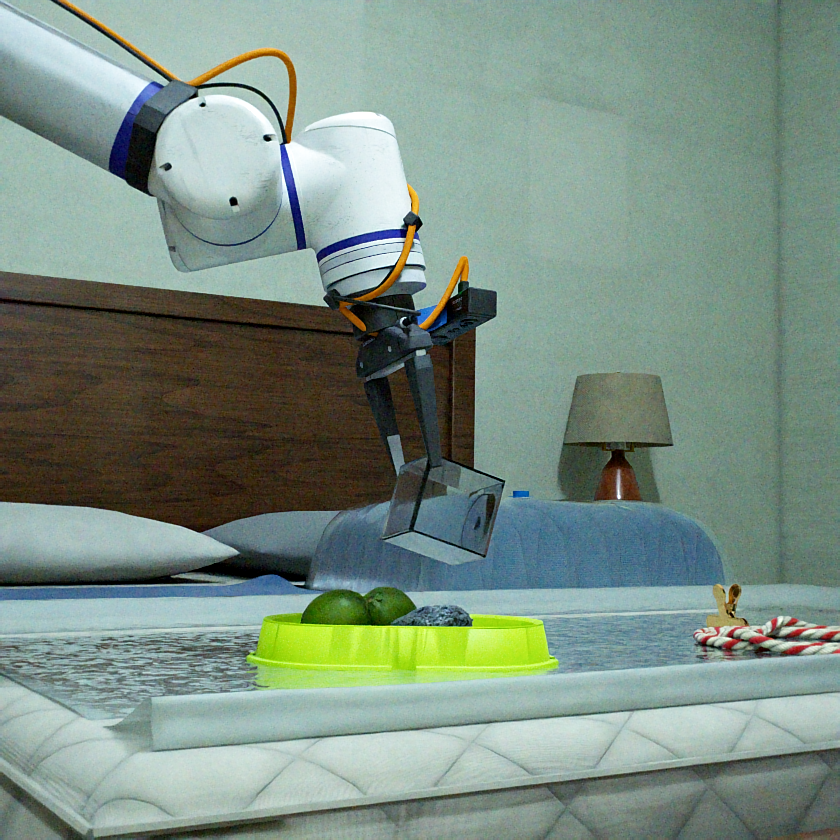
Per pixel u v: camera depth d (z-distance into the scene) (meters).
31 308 2.714
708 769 0.900
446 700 0.957
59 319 2.744
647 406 3.249
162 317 2.865
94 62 1.041
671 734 0.899
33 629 1.451
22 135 2.795
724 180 3.902
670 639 1.454
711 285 3.850
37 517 2.238
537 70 3.548
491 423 3.403
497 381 3.421
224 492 2.920
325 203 1.171
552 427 3.508
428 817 0.781
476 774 0.805
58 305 2.737
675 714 0.923
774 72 4.043
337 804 0.737
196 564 2.333
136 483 2.813
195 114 1.012
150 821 0.682
